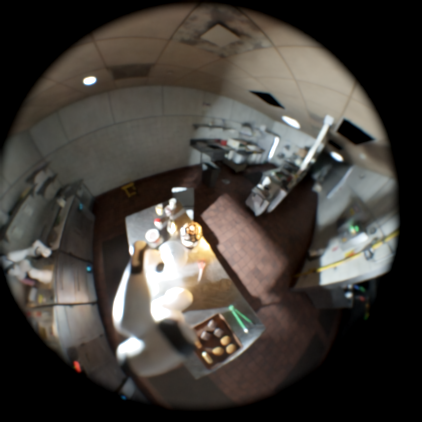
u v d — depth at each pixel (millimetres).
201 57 428
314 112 653
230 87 1235
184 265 754
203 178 2989
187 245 857
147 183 2890
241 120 2951
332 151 1931
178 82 1206
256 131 3719
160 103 1605
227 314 543
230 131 3158
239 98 1901
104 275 1185
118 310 129
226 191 2901
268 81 588
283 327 719
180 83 1268
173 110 1877
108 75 413
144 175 2834
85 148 1322
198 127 2368
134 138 1925
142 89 1174
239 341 362
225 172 3645
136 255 336
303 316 729
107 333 536
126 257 1494
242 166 3542
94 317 552
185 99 1765
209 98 1950
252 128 3129
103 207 2153
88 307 582
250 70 501
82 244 1097
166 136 2335
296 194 3384
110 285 1109
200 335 424
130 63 360
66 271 562
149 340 98
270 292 1222
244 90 1205
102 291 995
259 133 3907
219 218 2257
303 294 1040
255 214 2330
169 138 2421
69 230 893
